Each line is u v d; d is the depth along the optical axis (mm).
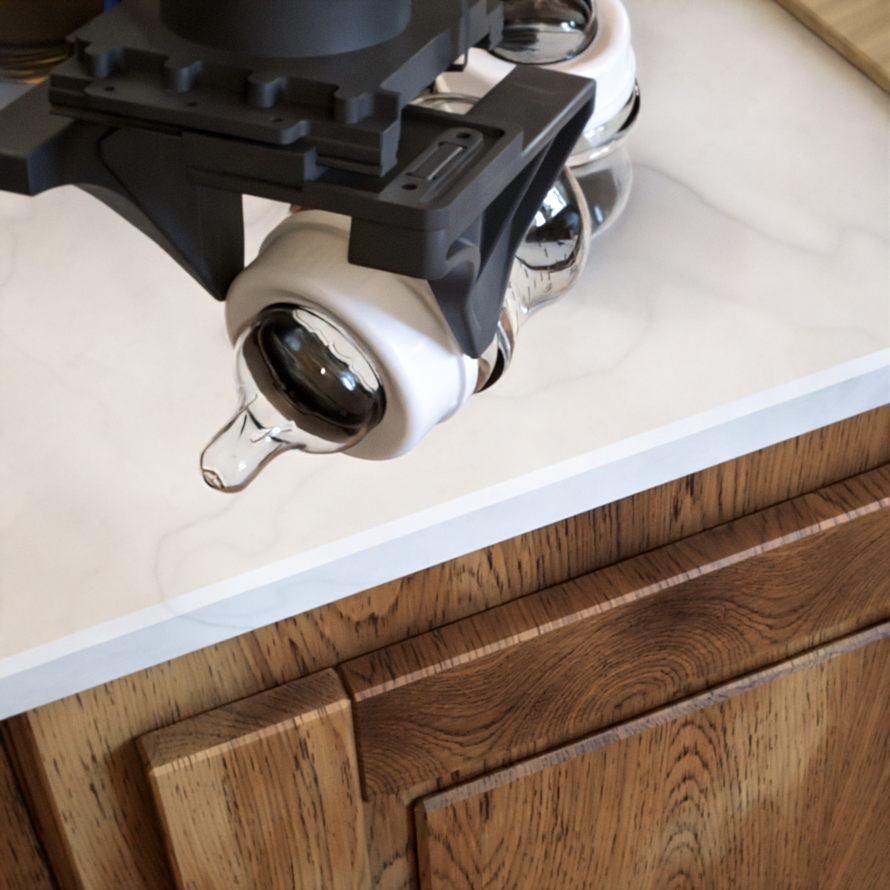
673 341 818
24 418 801
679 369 811
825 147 874
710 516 867
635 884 1044
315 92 497
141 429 797
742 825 1043
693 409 800
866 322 823
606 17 794
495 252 588
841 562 897
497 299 602
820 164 869
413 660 838
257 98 495
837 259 841
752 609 896
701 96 890
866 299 829
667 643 889
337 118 491
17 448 793
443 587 831
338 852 906
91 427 798
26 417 801
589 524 838
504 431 795
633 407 801
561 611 850
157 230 582
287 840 883
